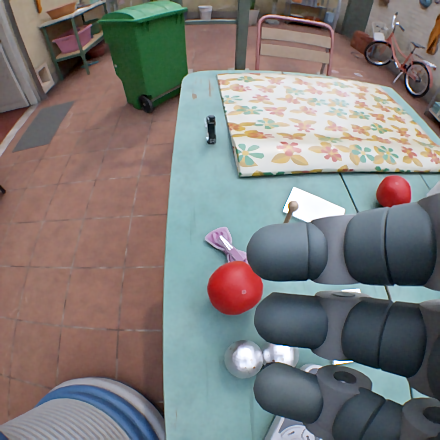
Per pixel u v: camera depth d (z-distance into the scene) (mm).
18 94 1850
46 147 1577
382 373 227
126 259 1089
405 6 2118
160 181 1370
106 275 1037
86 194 1308
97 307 949
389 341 60
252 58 2562
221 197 376
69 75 2430
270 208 366
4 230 1143
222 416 209
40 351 802
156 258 1099
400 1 2162
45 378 738
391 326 62
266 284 298
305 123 496
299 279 84
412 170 423
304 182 399
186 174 403
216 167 413
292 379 79
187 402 217
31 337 830
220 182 394
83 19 2504
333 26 1846
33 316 888
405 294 285
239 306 229
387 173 424
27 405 647
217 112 515
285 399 74
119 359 832
